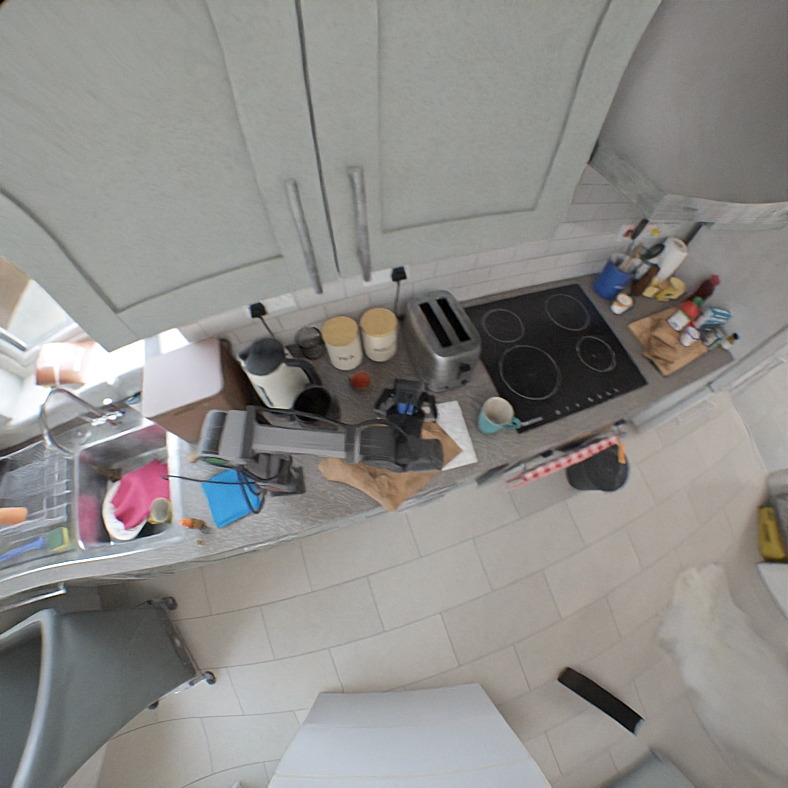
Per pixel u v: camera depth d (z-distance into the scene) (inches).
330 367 41.11
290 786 22.48
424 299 36.61
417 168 14.47
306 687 51.12
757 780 41.51
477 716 38.53
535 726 46.80
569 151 15.00
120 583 56.63
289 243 15.72
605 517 66.45
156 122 8.15
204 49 6.78
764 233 31.81
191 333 34.40
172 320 17.05
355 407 38.72
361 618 57.80
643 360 42.63
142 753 41.07
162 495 38.62
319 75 9.04
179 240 13.37
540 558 62.96
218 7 6.03
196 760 41.06
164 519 34.75
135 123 7.75
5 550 27.85
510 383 40.21
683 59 11.26
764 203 14.16
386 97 10.88
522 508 67.64
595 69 10.24
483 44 9.18
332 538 64.54
